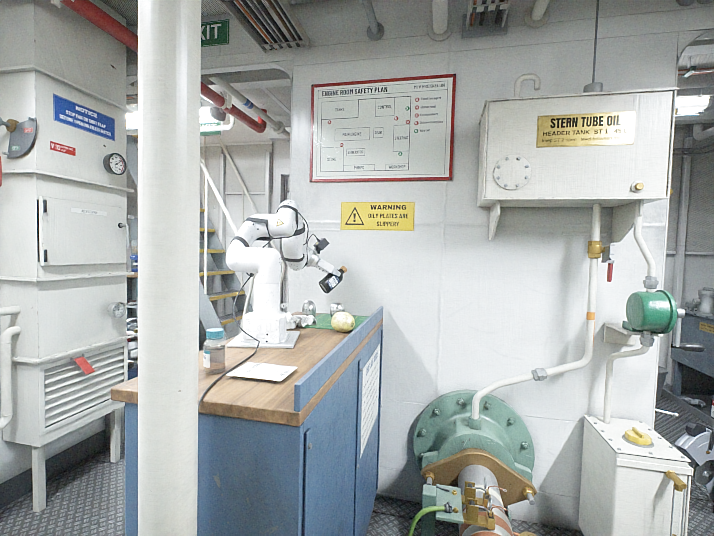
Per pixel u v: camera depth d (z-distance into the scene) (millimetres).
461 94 1575
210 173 4163
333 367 868
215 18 1816
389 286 1677
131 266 4163
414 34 1608
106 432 2065
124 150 1877
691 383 3232
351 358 1051
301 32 1605
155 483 580
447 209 1606
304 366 918
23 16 1454
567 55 1479
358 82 1661
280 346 1078
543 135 1291
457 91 1578
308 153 1737
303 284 1769
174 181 566
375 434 1550
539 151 1297
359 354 1160
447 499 1106
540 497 1569
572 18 1470
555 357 1534
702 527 1581
